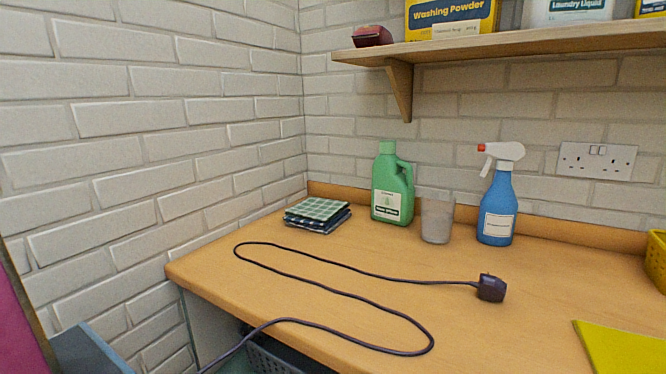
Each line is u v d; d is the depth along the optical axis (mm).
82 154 521
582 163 673
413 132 881
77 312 540
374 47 651
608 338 423
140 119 598
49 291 501
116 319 604
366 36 678
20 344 300
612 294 532
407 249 721
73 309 534
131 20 559
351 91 955
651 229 591
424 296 549
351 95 961
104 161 553
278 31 906
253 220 919
